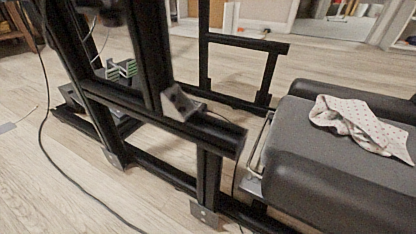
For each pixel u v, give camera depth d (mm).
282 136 440
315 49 1796
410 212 252
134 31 210
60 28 309
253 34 2211
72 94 709
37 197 495
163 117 278
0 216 450
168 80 261
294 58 1555
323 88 578
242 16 2547
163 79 249
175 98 272
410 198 272
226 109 876
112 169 575
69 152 629
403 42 1720
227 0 2419
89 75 378
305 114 520
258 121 803
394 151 384
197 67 1318
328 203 281
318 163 324
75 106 740
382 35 1942
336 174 301
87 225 440
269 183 330
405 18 1610
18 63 1304
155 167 527
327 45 1961
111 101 346
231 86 1079
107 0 229
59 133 707
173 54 1558
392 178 348
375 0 4324
